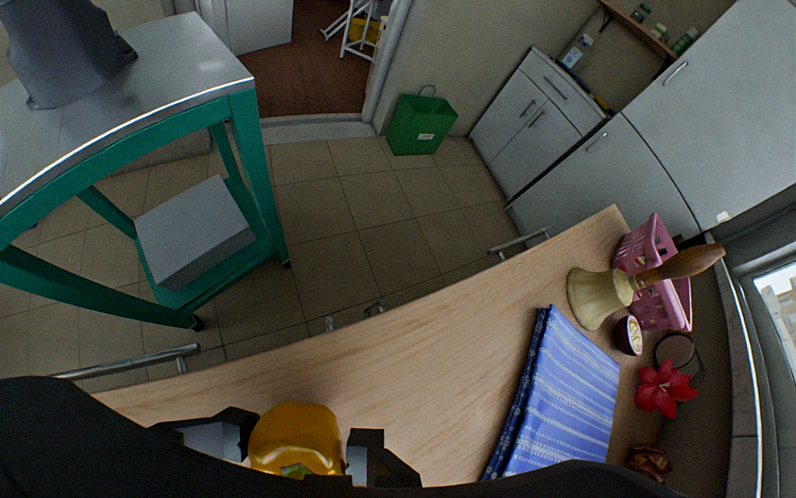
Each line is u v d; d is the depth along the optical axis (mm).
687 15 442
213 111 234
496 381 155
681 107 493
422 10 767
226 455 60
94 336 475
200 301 556
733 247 509
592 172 916
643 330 250
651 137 636
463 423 134
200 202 575
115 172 721
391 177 1290
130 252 659
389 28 912
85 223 598
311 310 851
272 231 590
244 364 111
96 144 136
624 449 156
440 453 120
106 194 686
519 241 360
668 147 585
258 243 686
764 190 288
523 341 179
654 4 551
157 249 475
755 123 269
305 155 1167
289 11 1425
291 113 1275
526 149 1287
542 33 971
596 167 892
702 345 261
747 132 303
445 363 151
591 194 946
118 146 161
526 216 1332
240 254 650
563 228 1125
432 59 1005
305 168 1130
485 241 1314
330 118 1349
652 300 229
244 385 106
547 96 1072
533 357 164
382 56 1033
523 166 1339
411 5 810
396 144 1316
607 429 150
